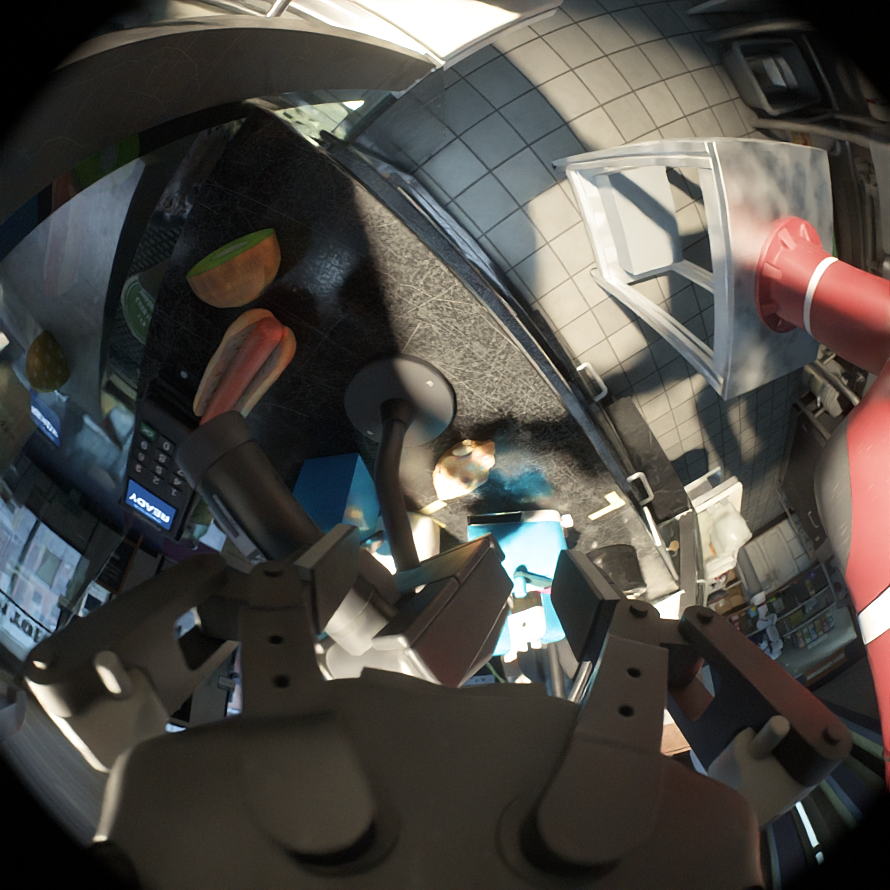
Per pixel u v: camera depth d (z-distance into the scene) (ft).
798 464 4.817
